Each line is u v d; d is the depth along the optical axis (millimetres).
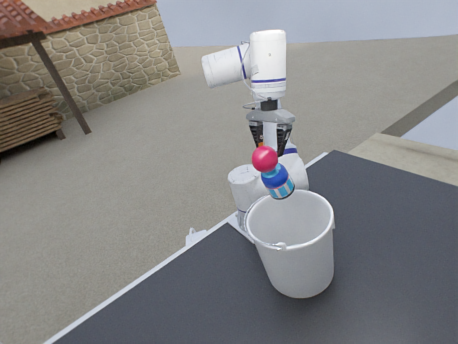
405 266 1118
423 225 1251
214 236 1511
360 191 1519
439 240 1175
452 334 911
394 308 1003
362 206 1428
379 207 1396
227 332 1078
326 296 1096
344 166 1730
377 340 937
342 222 1374
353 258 1201
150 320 1203
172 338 1114
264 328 1056
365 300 1049
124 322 1227
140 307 1268
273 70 815
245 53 882
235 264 1325
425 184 1446
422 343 906
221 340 1060
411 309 989
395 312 992
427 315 964
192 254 1446
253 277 1244
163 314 1210
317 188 1623
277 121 858
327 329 1000
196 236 2456
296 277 1041
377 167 1647
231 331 1077
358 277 1127
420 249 1162
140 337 1152
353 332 973
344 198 1504
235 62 920
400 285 1063
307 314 1058
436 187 1412
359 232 1302
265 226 1232
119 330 1202
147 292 1325
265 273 1245
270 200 1208
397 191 1454
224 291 1224
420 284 1049
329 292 1106
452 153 2932
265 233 1238
